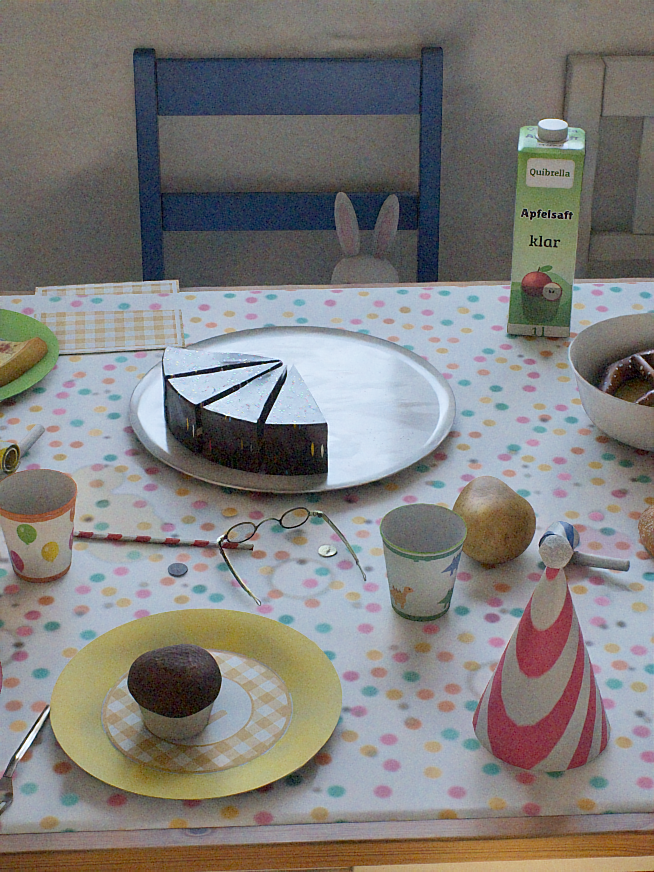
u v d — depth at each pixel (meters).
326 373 1.822
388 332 1.924
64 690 1.385
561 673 1.304
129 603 1.503
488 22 2.369
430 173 2.391
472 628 1.473
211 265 2.539
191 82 2.343
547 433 1.742
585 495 1.647
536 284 1.881
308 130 2.438
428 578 1.448
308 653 1.425
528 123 2.448
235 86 2.346
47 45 2.357
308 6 2.346
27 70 2.374
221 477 1.651
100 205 2.482
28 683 1.411
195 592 1.516
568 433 1.742
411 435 1.716
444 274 2.565
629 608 1.497
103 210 2.486
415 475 1.676
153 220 2.413
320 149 2.453
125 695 1.396
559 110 2.440
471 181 2.489
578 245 2.487
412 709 1.384
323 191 2.487
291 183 2.478
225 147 2.445
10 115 2.406
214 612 1.471
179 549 1.571
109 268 2.534
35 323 1.916
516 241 1.858
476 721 1.362
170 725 1.334
